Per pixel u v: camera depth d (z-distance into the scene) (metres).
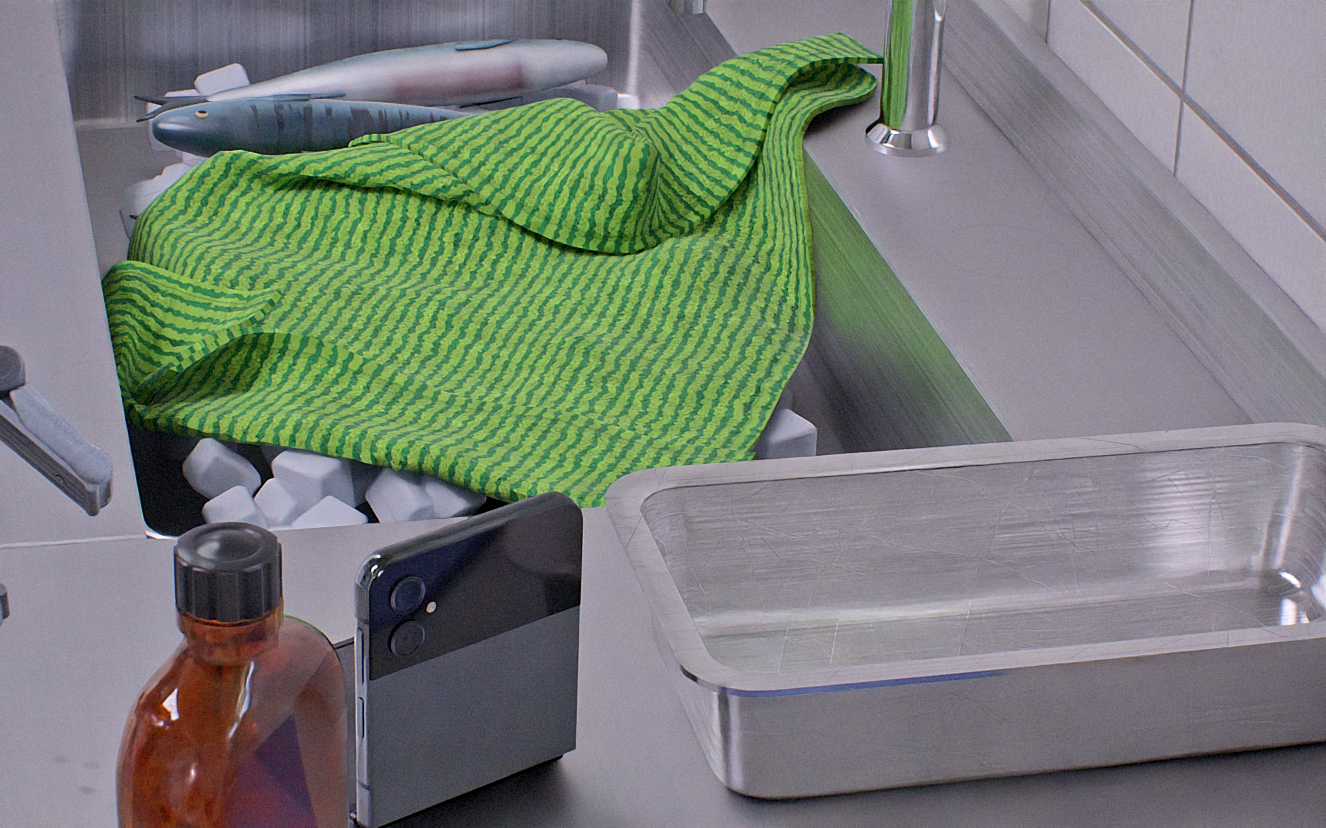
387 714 1.152
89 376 1.519
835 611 1.337
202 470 1.603
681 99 1.891
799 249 1.815
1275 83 1.509
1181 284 1.592
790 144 1.829
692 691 1.231
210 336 1.653
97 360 1.534
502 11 2.164
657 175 1.809
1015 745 1.218
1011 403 1.529
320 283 1.772
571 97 2.086
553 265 1.817
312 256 1.815
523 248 1.827
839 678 1.170
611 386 1.684
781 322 1.777
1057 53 1.802
